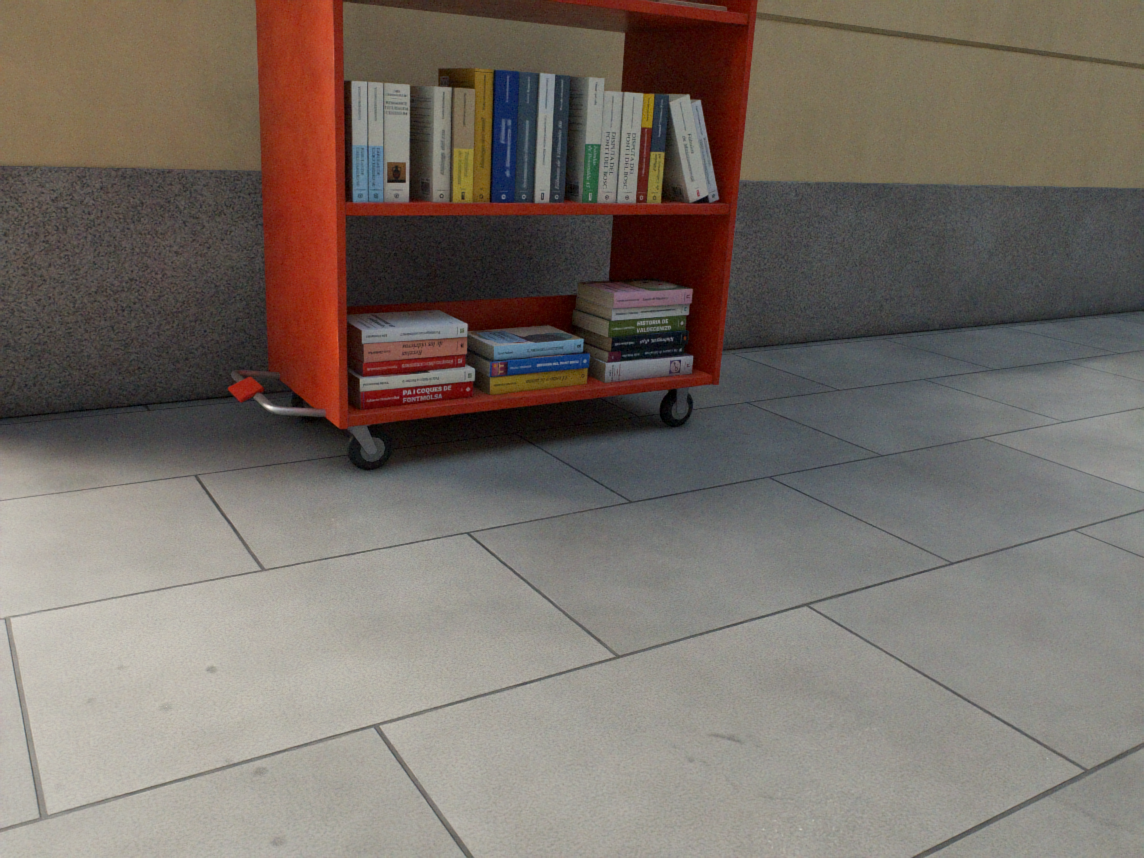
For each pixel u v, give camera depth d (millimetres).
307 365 1740
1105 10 3279
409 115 1569
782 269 2827
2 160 1780
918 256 3114
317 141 1567
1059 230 3460
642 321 1953
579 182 1775
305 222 1662
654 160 1832
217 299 2031
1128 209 3644
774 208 2748
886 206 2977
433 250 2251
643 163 1822
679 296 1980
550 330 1943
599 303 1937
